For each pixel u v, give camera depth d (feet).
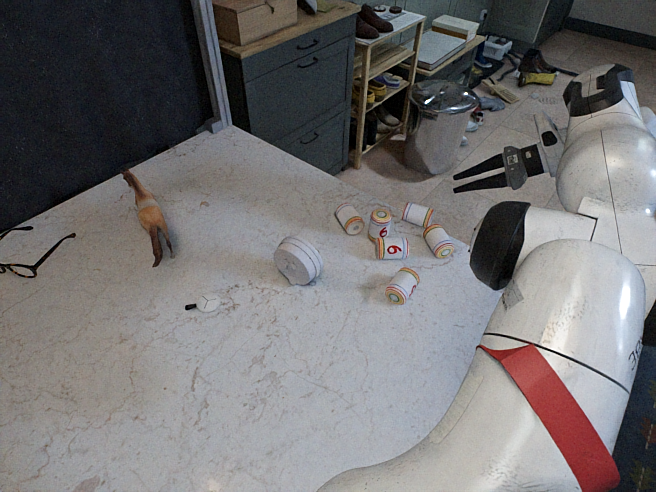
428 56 9.055
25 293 2.887
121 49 3.442
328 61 6.618
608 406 0.918
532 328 0.999
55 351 2.584
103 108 3.550
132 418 2.309
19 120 3.089
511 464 0.890
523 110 10.887
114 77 3.458
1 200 3.188
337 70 6.917
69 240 3.251
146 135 3.993
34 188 3.356
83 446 2.202
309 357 2.594
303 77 6.326
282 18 5.580
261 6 5.201
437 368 2.561
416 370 2.548
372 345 2.662
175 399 2.389
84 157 3.548
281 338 2.683
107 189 3.698
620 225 1.309
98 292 2.907
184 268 3.077
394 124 9.486
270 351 2.617
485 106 10.733
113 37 3.345
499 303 1.150
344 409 2.371
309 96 6.659
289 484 2.099
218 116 4.403
